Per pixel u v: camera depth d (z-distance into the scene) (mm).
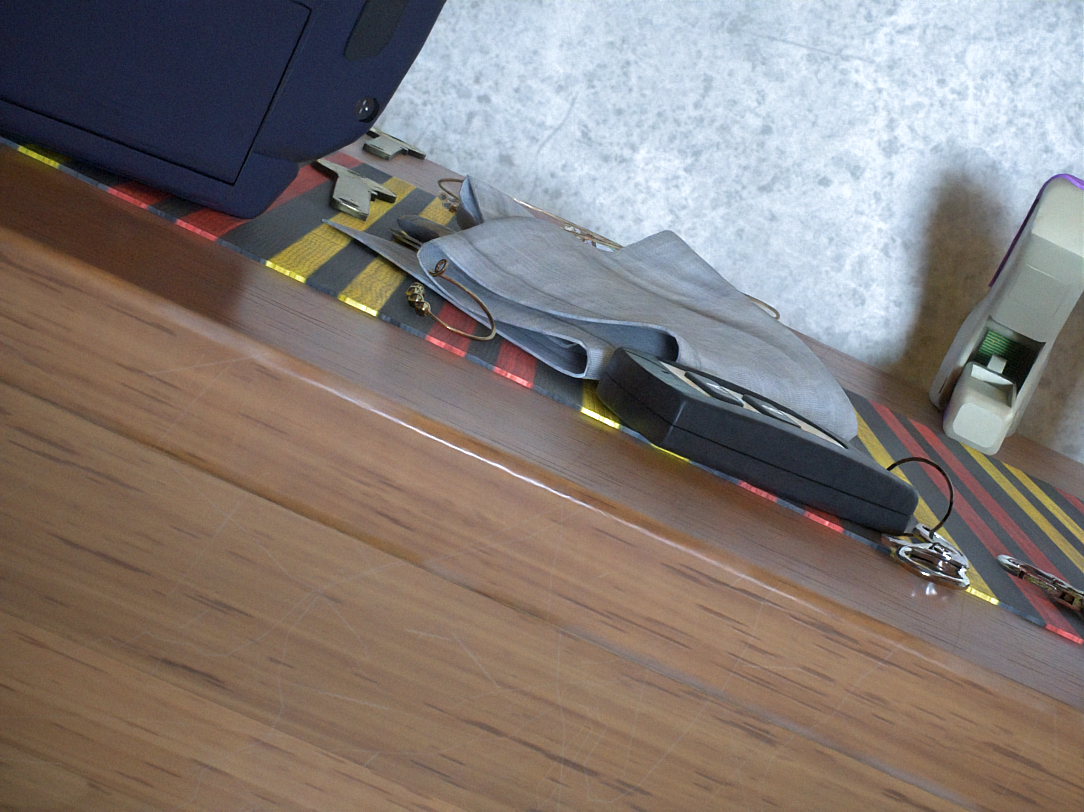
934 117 976
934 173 979
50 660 419
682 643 409
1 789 422
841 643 411
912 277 984
